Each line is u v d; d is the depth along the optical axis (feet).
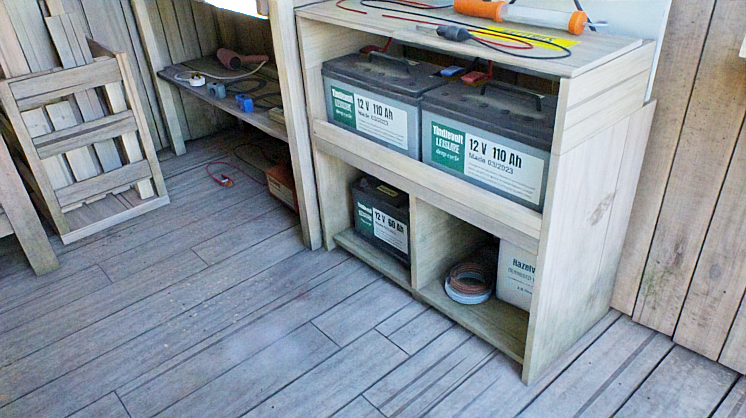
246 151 7.704
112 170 6.023
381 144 4.433
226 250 5.698
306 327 4.670
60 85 5.355
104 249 5.853
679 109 3.541
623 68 3.115
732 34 3.155
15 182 5.047
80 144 5.682
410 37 3.528
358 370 4.241
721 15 3.159
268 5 4.402
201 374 4.298
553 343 4.031
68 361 4.505
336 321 4.710
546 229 3.285
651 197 3.926
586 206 3.497
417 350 4.384
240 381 4.216
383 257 5.174
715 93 3.344
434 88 4.000
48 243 5.446
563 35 3.319
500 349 4.186
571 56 2.972
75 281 5.409
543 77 3.960
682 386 3.937
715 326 3.943
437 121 3.837
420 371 4.198
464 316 4.443
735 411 3.741
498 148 3.510
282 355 4.416
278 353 4.437
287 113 4.859
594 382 4.011
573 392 3.948
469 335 4.484
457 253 4.944
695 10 3.249
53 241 6.043
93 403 4.124
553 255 3.443
